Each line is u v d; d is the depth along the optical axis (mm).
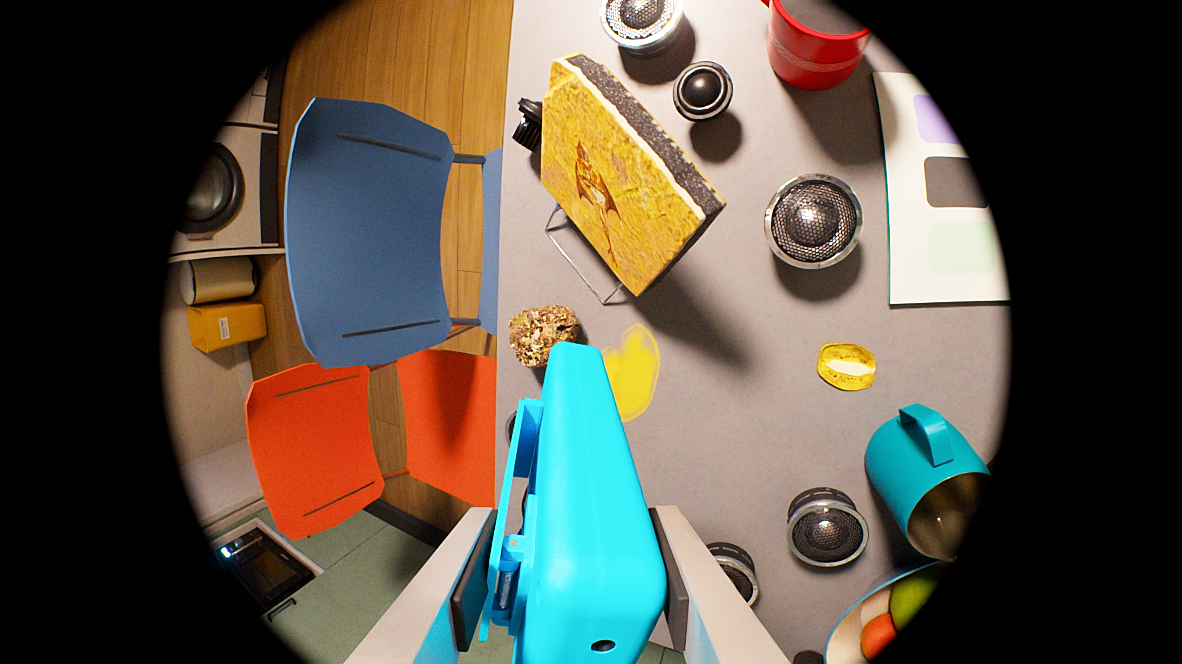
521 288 432
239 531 1463
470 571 67
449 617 58
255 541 1383
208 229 1394
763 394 355
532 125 346
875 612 345
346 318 551
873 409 319
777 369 346
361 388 849
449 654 56
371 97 1360
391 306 617
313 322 509
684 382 383
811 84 270
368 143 510
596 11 332
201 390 1916
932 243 269
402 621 51
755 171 316
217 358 1996
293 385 705
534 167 394
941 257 268
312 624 1107
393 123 526
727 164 323
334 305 535
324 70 1435
